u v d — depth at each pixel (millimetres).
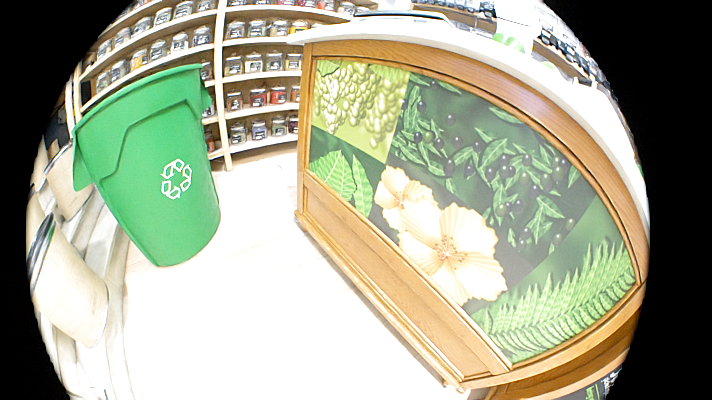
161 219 519
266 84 1057
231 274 735
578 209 115
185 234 650
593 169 68
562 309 159
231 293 680
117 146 240
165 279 641
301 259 839
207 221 761
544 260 189
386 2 797
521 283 237
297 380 515
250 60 914
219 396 413
